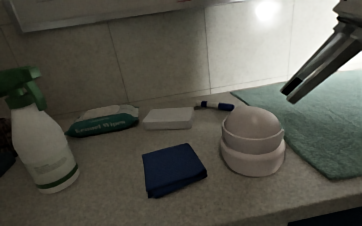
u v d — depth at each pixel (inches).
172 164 13.67
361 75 25.46
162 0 21.78
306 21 25.21
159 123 19.17
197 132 18.16
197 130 18.50
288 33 25.51
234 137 11.72
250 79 27.34
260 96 23.65
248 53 25.86
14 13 20.32
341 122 16.18
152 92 26.25
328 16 25.32
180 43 24.26
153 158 14.59
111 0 21.15
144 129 19.90
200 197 11.34
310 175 11.72
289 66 27.33
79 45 22.89
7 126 18.22
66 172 13.37
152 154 14.98
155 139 18.03
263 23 24.61
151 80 25.59
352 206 10.52
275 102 21.50
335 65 9.47
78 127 19.56
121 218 10.76
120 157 16.15
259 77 27.40
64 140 13.48
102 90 25.28
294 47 26.35
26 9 20.49
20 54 22.46
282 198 10.54
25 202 12.88
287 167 12.57
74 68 23.80
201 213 10.38
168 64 25.07
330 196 10.26
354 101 19.21
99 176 14.29
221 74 26.51
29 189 14.02
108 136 19.84
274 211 9.94
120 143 18.23
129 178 13.65
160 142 17.44
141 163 15.03
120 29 22.79
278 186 11.30
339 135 14.63
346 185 10.74
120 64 24.31
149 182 12.31
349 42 8.88
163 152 15.07
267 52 26.14
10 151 17.38
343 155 12.64
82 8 21.09
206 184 12.19
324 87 23.49
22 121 11.53
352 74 26.14
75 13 21.19
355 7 8.58
